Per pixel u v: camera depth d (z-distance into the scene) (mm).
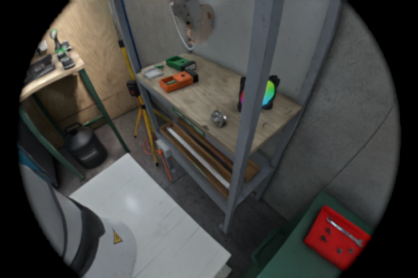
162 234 298
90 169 1481
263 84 293
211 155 972
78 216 181
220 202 815
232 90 676
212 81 729
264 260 638
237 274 937
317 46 454
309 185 814
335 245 498
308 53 498
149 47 1420
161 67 833
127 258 249
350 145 558
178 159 1033
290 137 740
